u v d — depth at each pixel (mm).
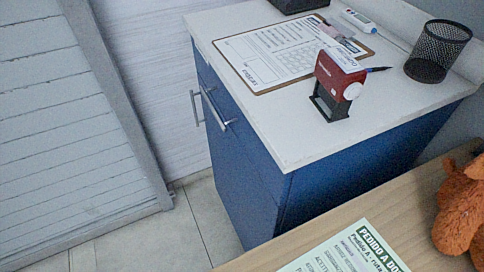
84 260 1289
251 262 432
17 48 668
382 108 516
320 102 527
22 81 723
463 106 663
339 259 434
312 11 775
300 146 456
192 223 1406
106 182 1120
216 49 647
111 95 848
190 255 1304
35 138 850
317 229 466
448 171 499
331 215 483
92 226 1256
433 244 450
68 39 703
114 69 795
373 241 452
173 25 905
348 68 416
